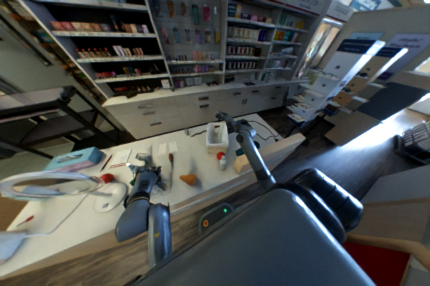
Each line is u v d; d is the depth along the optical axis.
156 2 1.010
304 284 0.076
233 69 1.840
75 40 1.025
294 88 2.619
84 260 0.849
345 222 0.131
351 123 1.694
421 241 0.544
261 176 0.432
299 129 2.405
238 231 0.103
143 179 0.358
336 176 1.566
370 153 1.952
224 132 0.738
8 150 1.498
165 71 1.567
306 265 0.083
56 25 0.839
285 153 0.763
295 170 1.620
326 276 0.079
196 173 0.622
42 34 2.143
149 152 0.711
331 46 2.142
